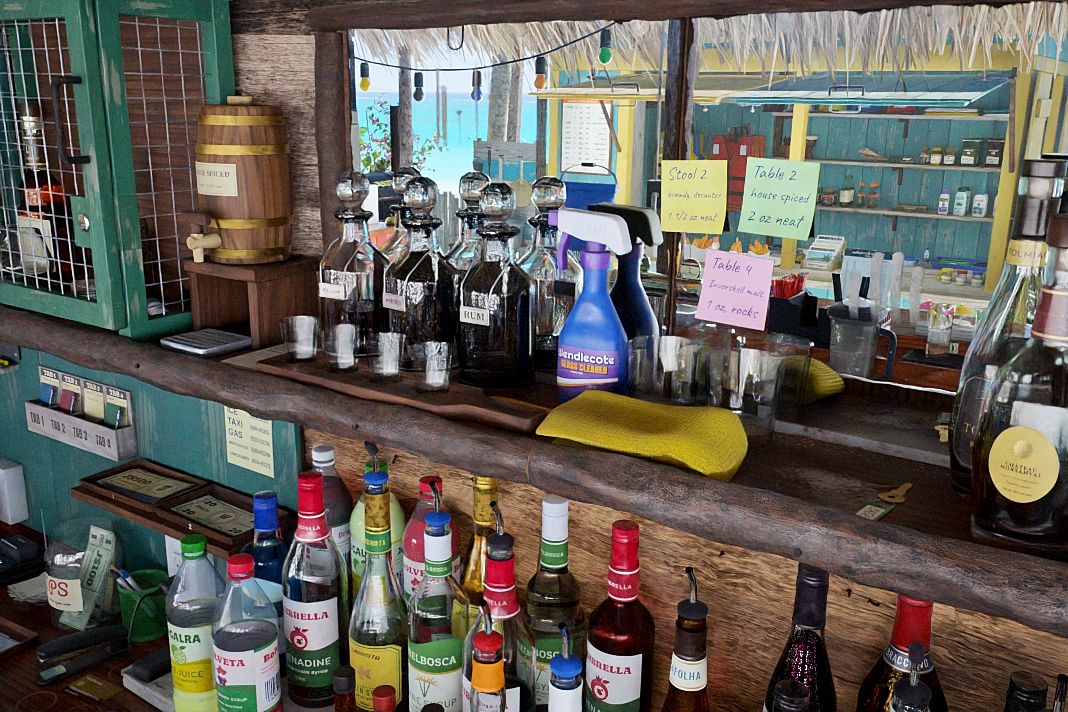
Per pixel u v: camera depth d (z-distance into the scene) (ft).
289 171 4.397
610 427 3.118
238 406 3.890
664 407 3.279
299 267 4.455
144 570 5.689
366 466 4.417
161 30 4.845
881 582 2.539
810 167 3.147
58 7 4.065
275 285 4.365
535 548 4.321
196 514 4.946
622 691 3.709
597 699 3.762
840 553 2.579
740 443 3.019
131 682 5.037
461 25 3.796
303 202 4.632
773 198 3.238
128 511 5.020
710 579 3.777
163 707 4.869
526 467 3.143
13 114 5.506
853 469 3.078
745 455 3.063
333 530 4.609
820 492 2.887
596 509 4.044
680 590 3.940
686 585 3.921
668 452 2.926
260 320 4.325
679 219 3.439
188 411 5.288
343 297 4.019
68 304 4.512
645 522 3.909
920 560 2.458
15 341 4.799
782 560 3.612
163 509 4.990
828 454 3.203
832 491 2.903
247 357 4.181
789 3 3.054
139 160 5.170
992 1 2.765
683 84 3.350
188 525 4.801
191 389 4.075
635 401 3.344
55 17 4.097
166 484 5.267
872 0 2.921
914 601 3.058
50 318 4.909
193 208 4.630
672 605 3.974
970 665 3.286
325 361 3.981
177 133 4.947
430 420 3.380
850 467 3.094
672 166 3.419
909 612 3.072
